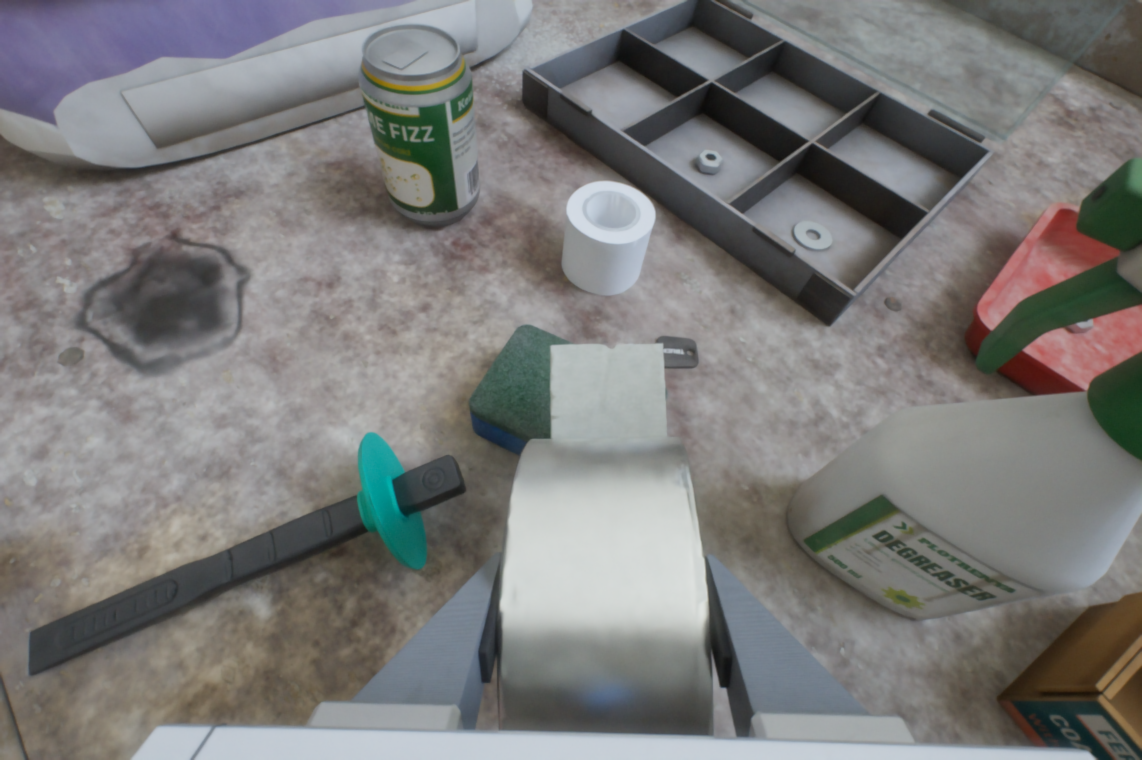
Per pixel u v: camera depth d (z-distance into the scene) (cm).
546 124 47.1
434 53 31.5
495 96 48.6
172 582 24.3
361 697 10.5
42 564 25.8
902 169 47.7
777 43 51.4
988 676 27.0
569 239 35.3
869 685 26.3
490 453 30.8
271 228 38.0
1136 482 16.7
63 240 35.8
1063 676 24.0
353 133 44.2
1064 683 23.4
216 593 24.2
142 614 23.8
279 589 26.1
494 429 29.2
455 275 37.3
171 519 27.3
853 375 36.0
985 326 34.8
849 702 10.2
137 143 37.3
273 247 37.2
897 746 7.5
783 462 32.2
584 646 12.6
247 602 25.7
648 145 46.1
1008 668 27.3
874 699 26.0
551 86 44.2
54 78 32.6
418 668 11.2
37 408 29.7
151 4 33.8
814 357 36.5
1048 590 20.8
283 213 38.9
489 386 29.4
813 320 38.2
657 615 12.6
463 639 11.9
